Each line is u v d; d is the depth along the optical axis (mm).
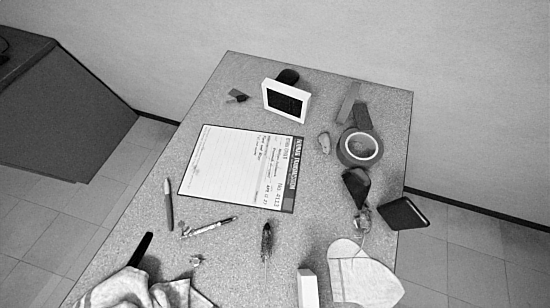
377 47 629
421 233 1397
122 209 1484
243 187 585
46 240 1408
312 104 706
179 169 613
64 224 1448
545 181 948
